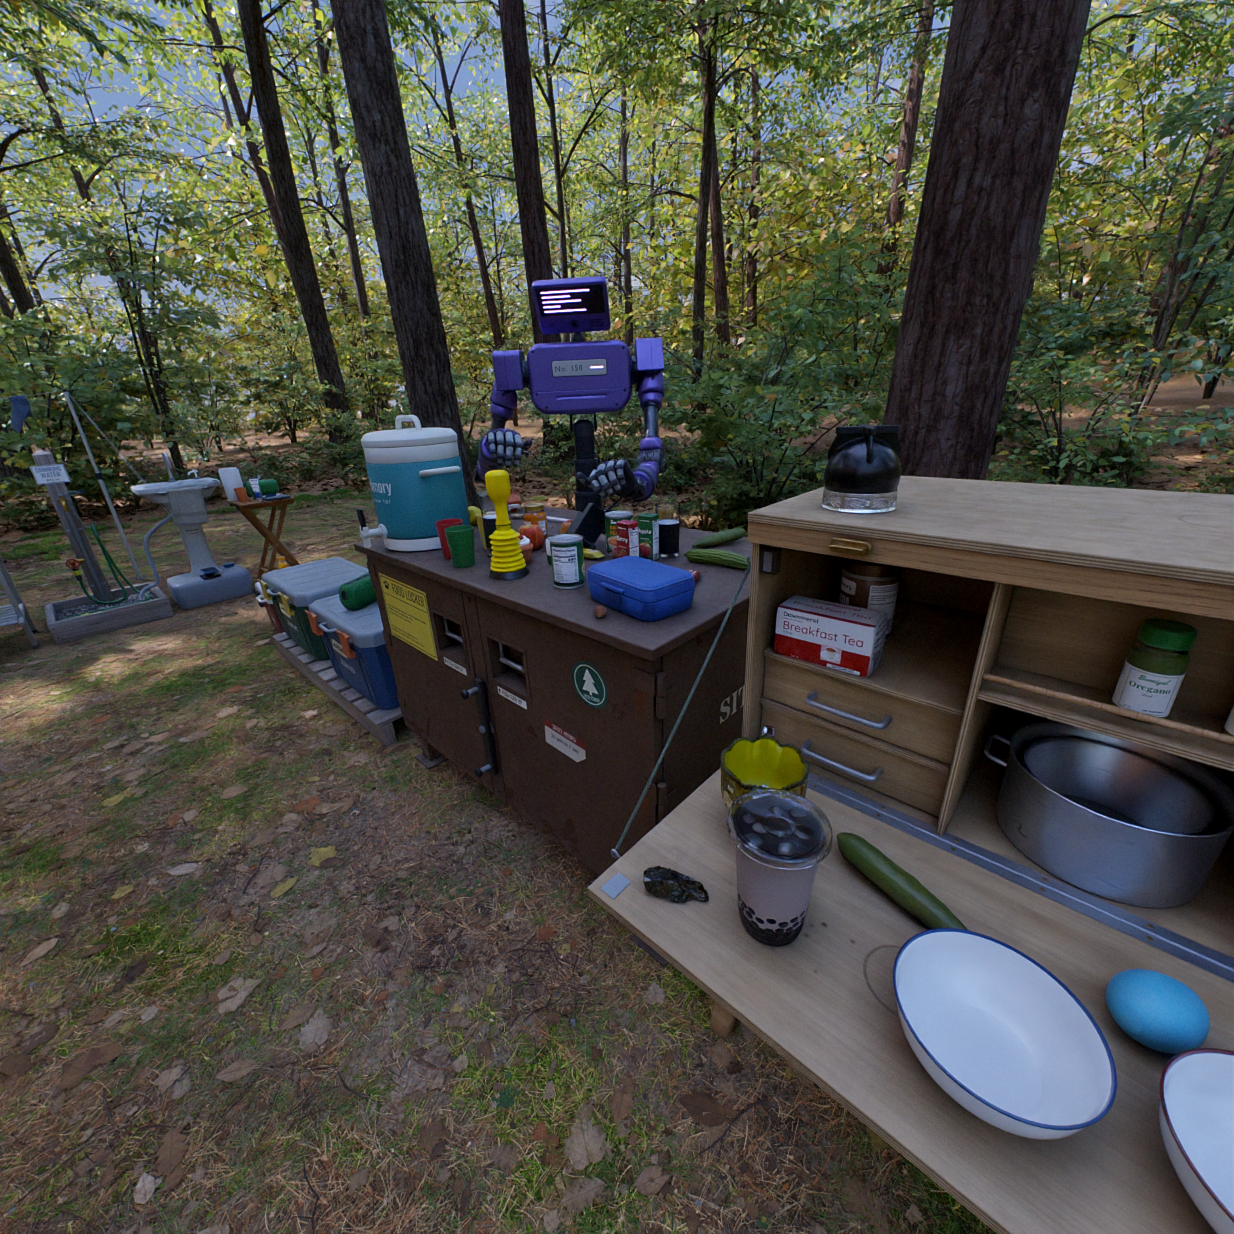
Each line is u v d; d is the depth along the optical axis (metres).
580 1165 0.936
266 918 1.419
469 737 1.602
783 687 0.826
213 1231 0.879
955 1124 0.423
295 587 2.568
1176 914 0.578
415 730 1.913
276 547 4.051
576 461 2.817
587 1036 1.126
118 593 3.786
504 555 1.276
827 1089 0.453
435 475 1.509
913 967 0.510
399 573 1.588
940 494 0.774
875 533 0.612
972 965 0.512
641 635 0.957
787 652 0.799
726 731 1.218
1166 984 0.457
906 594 0.992
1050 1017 0.467
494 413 2.687
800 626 0.771
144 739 2.235
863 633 0.715
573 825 1.326
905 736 0.715
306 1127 1.004
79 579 3.531
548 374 2.585
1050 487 0.787
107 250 27.067
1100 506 0.661
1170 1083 0.411
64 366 7.111
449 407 5.060
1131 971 0.477
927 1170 0.403
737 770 0.743
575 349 2.547
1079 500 0.698
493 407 2.682
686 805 0.762
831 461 0.699
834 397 3.373
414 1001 1.207
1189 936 0.555
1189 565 0.449
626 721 1.051
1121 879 0.581
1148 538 0.526
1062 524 0.589
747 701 0.837
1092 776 0.718
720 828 0.720
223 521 6.699
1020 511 0.655
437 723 1.746
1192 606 0.455
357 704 2.208
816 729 0.808
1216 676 0.536
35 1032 1.179
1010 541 0.537
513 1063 1.085
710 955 0.558
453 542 1.367
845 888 0.626
